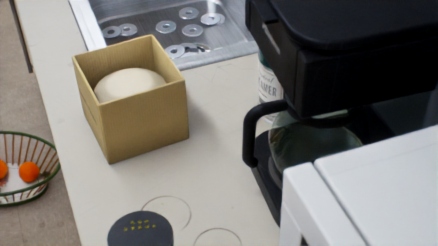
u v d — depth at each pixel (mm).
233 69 1173
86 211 930
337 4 711
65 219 2098
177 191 955
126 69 1028
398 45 684
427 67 718
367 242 551
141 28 1583
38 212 2123
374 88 715
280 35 721
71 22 1296
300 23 685
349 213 572
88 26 1281
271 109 820
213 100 1109
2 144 2366
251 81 1146
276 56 750
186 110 998
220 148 1021
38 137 2212
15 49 2807
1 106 2525
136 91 985
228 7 1621
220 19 1596
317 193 590
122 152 992
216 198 943
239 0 1539
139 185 965
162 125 995
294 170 611
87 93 969
